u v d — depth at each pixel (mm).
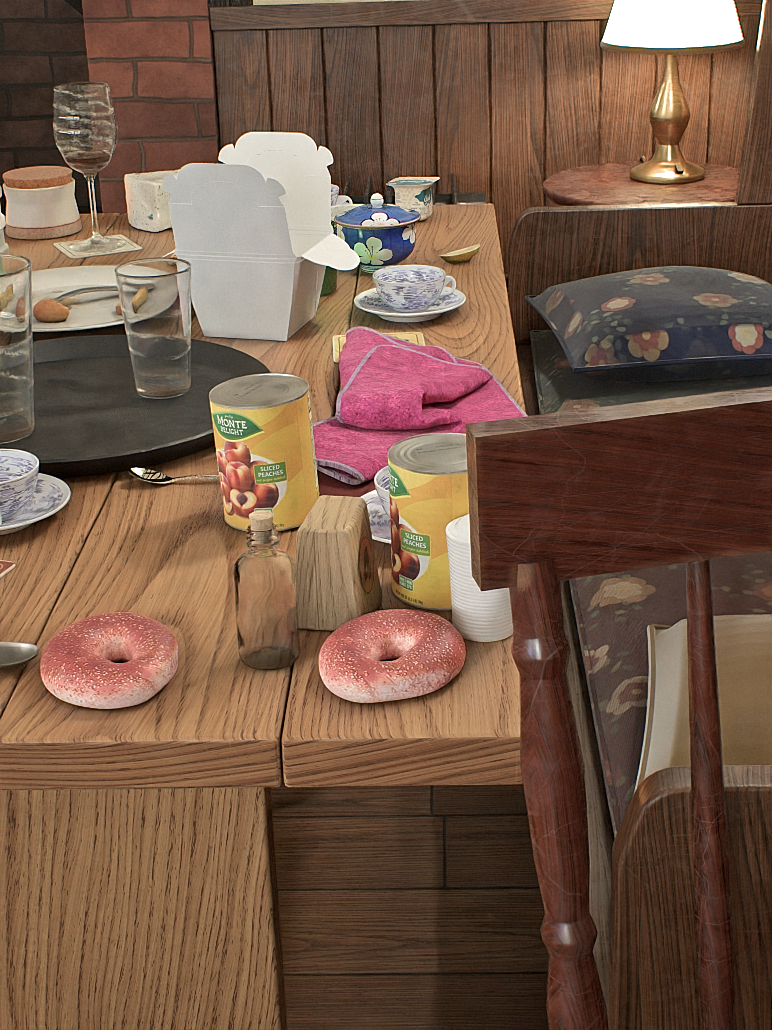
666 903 1091
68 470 1362
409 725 984
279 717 998
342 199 2211
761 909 1090
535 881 2076
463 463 1100
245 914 1243
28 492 1274
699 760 889
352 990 1893
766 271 2641
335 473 1345
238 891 1235
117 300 1869
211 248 1684
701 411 828
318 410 1515
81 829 1218
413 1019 1844
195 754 981
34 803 1210
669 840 1072
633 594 1711
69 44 3919
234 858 1224
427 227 2180
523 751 868
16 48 3926
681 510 847
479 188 3275
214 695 1025
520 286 2662
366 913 2026
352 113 3225
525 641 849
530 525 833
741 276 2461
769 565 1766
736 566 1767
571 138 3231
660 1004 1123
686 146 3230
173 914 1245
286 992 1894
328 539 1072
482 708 1000
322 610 1093
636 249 2633
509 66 3182
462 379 1515
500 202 3284
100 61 3184
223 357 1623
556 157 3247
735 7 3117
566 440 819
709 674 878
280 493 1243
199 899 1239
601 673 1595
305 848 2159
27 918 1250
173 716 1002
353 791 2282
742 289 2396
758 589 1711
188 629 1110
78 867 1231
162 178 2196
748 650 1364
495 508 825
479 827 2191
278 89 3211
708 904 905
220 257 1687
